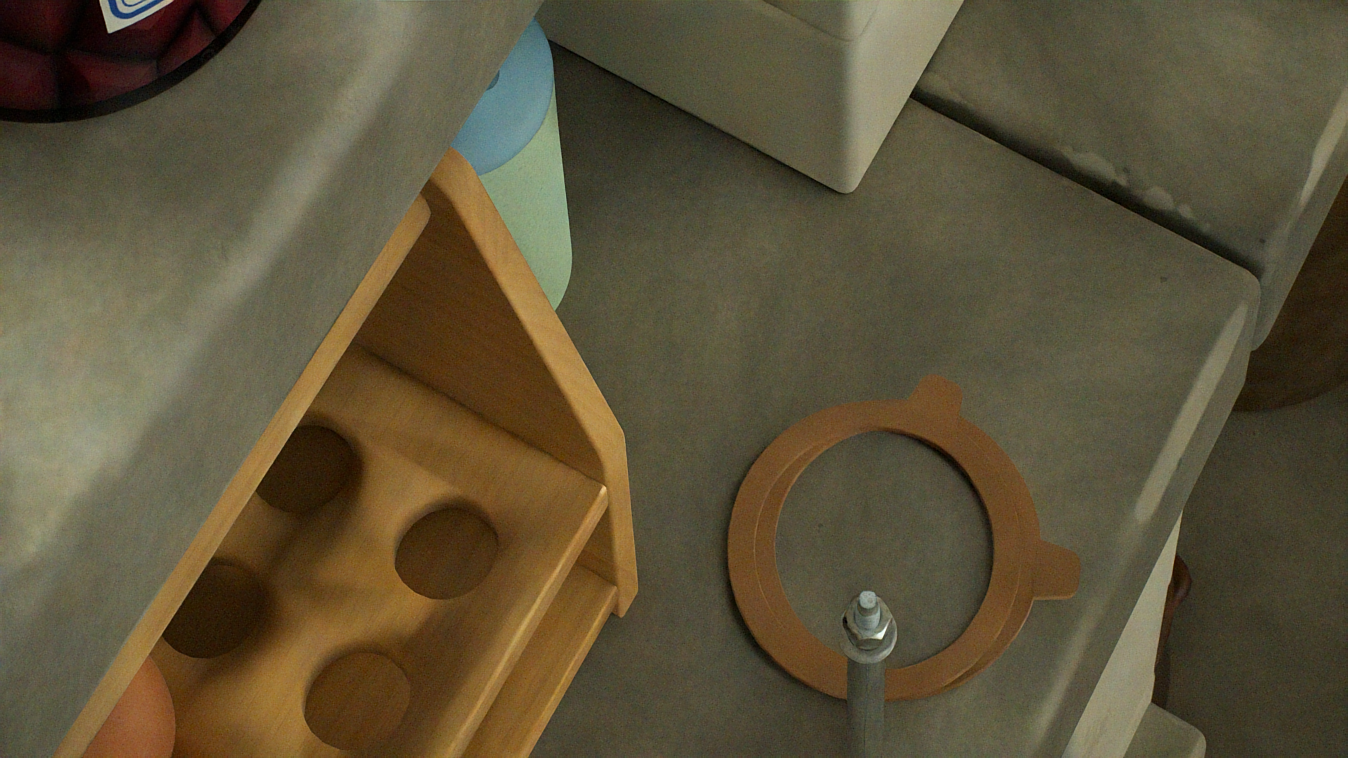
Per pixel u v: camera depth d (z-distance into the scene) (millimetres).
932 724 986
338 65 652
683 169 1091
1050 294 1061
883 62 1051
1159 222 1085
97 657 629
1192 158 1085
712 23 1050
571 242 1078
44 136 646
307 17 658
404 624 924
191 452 633
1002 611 999
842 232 1076
